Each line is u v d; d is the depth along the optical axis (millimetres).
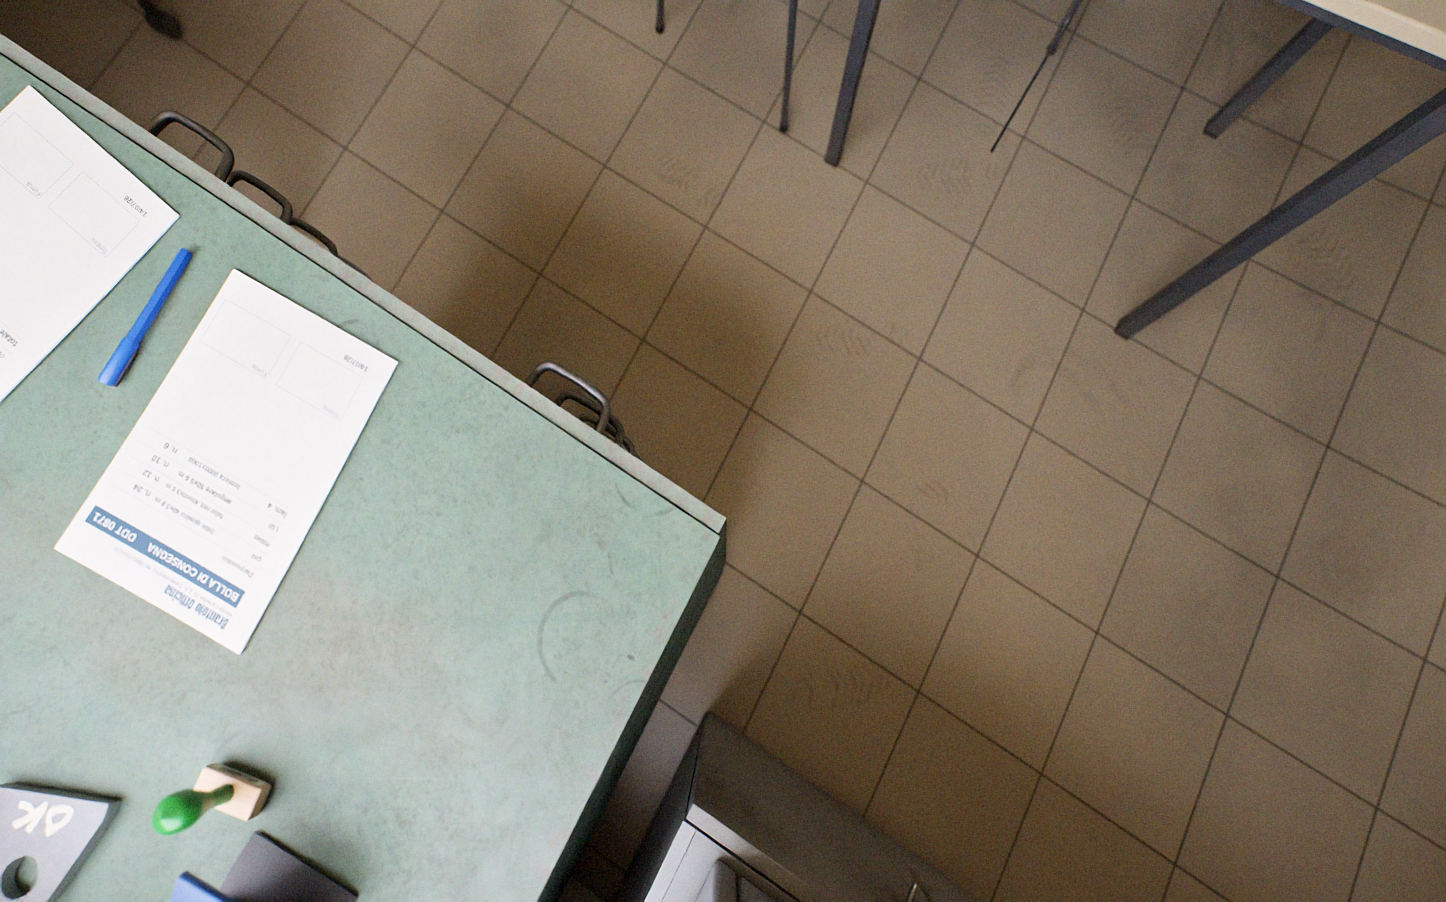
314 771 555
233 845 545
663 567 582
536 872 538
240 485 594
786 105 1536
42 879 531
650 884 675
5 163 648
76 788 554
